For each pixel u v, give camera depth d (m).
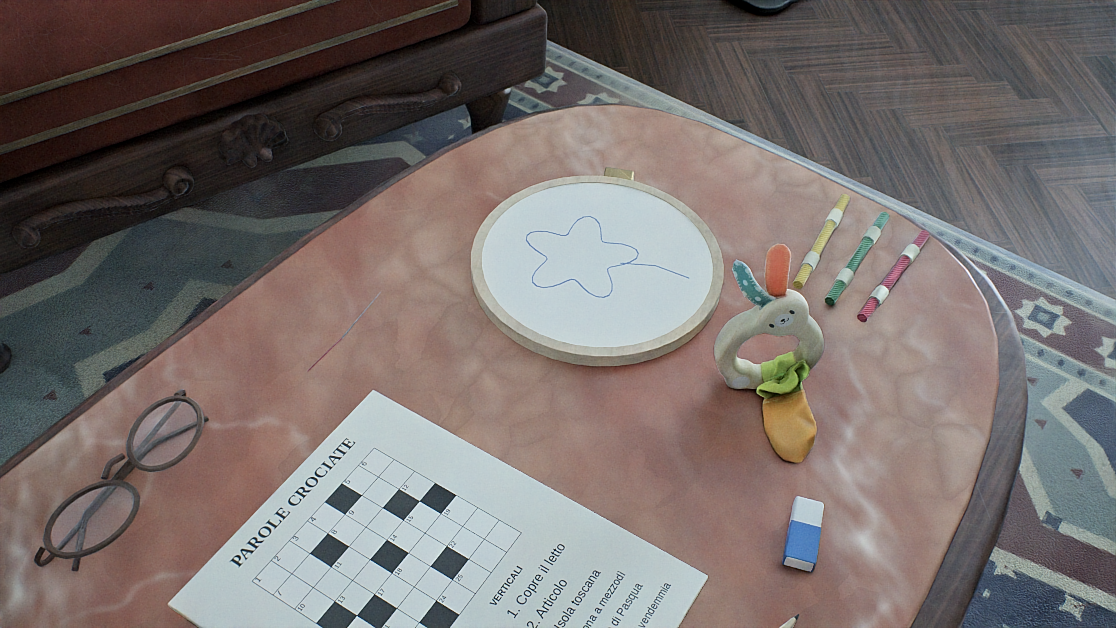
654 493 0.698
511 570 0.654
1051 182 1.624
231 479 0.693
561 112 0.951
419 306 0.795
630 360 0.764
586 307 0.787
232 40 1.135
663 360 0.771
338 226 0.847
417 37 1.297
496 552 0.661
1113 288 1.483
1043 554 1.200
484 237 0.829
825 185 0.901
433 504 0.682
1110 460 1.287
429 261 0.826
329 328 0.778
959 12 1.917
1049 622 1.147
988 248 1.517
